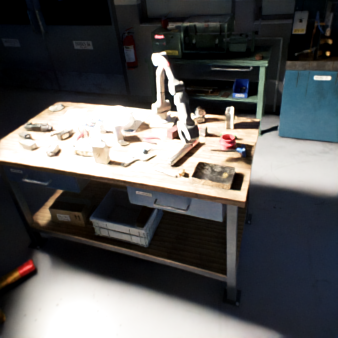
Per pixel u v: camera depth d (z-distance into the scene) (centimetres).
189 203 155.4
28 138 197.9
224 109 392.7
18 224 255.6
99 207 209.4
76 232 214.1
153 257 193.4
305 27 290.2
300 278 196.3
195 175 155.9
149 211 212.7
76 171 168.0
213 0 344.8
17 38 466.0
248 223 233.7
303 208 243.2
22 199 214.2
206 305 186.5
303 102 298.1
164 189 151.9
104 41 418.5
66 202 220.3
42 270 217.1
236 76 367.7
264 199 254.2
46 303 197.3
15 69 499.9
